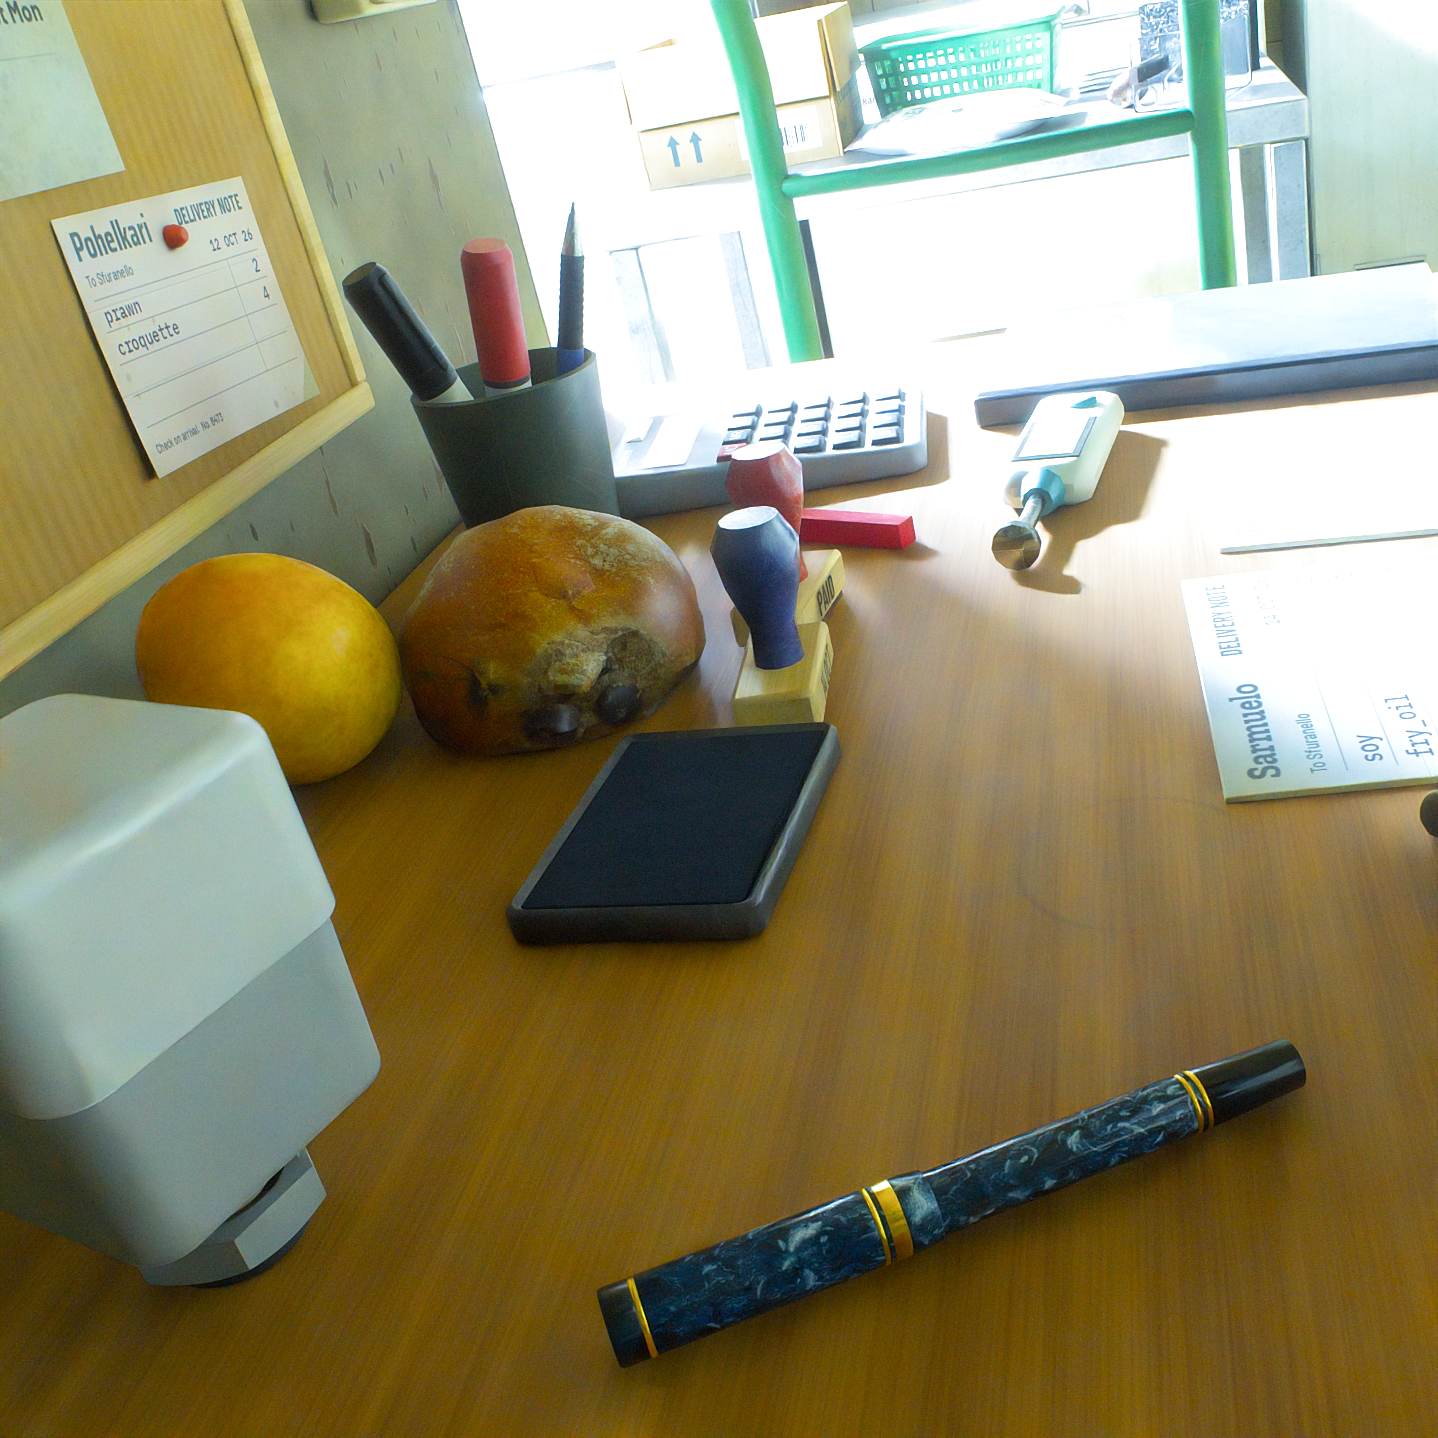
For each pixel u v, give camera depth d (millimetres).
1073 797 401
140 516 507
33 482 459
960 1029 327
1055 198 2927
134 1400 276
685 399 839
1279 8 3265
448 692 471
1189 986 325
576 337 563
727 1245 264
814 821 414
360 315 542
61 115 480
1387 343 651
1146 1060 307
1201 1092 281
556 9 2852
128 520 501
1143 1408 238
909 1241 266
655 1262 284
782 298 1061
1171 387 666
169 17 543
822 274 3067
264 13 627
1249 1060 285
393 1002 375
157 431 513
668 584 489
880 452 650
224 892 259
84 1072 240
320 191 660
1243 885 353
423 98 765
